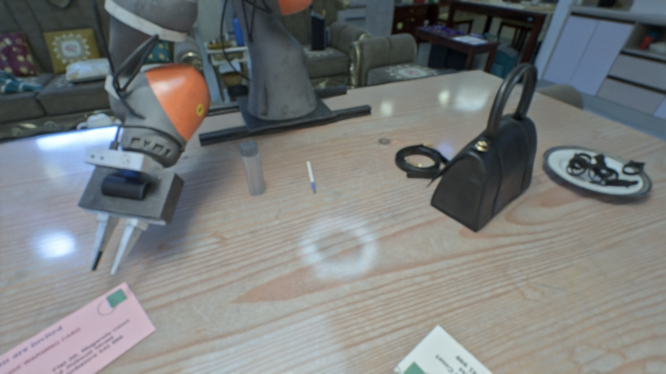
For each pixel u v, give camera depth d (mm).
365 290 512
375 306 489
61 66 2626
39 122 2374
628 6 2892
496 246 584
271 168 808
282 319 474
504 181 596
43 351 437
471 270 541
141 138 514
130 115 532
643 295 497
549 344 438
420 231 618
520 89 1237
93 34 2736
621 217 642
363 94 1220
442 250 578
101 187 495
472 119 1024
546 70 3394
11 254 586
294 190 732
